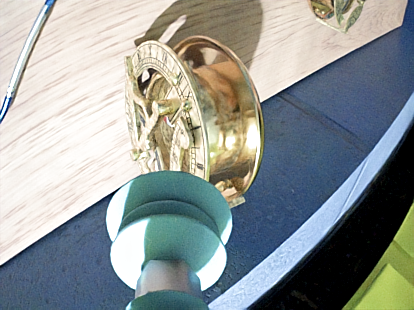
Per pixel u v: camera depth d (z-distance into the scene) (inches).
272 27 7.08
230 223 2.95
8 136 4.31
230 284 5.42
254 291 7.58
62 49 4.16
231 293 5.78
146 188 2.63
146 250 2.27
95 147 5.86
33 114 4.47
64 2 3.63
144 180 2.65
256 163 4.06
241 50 6.91
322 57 9.68
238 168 4.73
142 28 4.92
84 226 6.53
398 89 9.41
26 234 5.77
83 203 6.52
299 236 6.73
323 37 8.95
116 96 5.48
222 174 5.17
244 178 4.66
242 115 4.31
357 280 12.05
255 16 6.47
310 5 7.00
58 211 6.12
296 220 6.24
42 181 5.39
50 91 4.47
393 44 12.48
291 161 7.38
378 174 13.13
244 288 6.32
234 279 5.49
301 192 6.72
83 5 3.90
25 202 5.33
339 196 7.46
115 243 2.32
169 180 2.65
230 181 5.00
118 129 6.00
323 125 8.19
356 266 17.55
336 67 10.40
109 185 6.76
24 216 5.48
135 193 2.65
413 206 11.33
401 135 13.34
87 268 5.80
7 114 4.08
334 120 8.31
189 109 3.58
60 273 5.70
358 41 11.06
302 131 8.08
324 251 17.44
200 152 3.64
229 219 2.92
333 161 7.26
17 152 4.62
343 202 8.81
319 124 8.23
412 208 11.27
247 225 6.28
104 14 4.26
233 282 5.44
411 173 22.52
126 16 4.56
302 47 8.50
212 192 2.76
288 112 8.67
